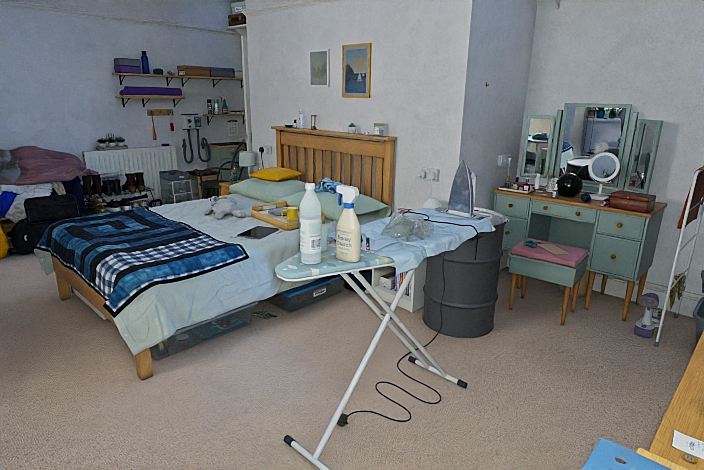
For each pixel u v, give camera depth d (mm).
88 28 4750
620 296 3471
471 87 3061
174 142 5651
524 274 3097
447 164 3210
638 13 3068
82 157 4956
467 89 3030
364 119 3656
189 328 2602
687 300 3180
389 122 3489
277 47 4210
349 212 1570
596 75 3309
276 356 2615
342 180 3966
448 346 2752
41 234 4150
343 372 2475
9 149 4485
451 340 2820
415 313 3162
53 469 1817
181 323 2420
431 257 2865
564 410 2209
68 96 4746
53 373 2427
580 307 3301
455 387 2366
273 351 2665
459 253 2707
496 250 2749
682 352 2739
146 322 2272
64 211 4262
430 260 2882
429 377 2445
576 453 1944
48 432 2011
